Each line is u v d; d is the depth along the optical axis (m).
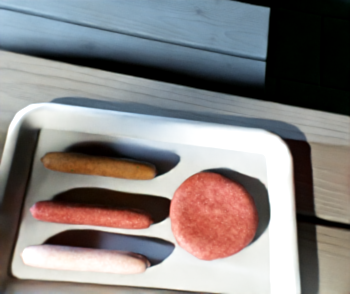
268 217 0.480
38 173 0.466
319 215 0.495
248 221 0.460
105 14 0.920
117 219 0.438
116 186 0.471
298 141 0.526
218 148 0.504
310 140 0.528
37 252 0.415
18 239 0.438
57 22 0.897
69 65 0.525
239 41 0.939
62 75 0.519
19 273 0.426
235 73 0.907
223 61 0.914
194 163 0.493
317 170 0.514
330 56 1.510
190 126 0.499
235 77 0.903
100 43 0.892
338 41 1.539
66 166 0.452
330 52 1.517
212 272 0.450
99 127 0.489
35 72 0.515
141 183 0.476
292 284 0.446
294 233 0.466
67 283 0.427
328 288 0.464
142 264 0.427
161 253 0.450
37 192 0.458
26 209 0.450
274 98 1.418
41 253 0.415
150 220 0.446
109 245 0.447
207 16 0.953
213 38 0.933
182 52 0.910
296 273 0.451
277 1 1.575
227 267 0.453
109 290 0.426
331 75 1.481
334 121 0.543
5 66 0.513
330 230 0.488
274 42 1.504
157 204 0.469
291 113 0.539
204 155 0.498
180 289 0.439
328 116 0.544
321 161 0.519
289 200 0.480
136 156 0.487
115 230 0.453
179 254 0.452
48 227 0.446
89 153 0.481
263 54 0.934
